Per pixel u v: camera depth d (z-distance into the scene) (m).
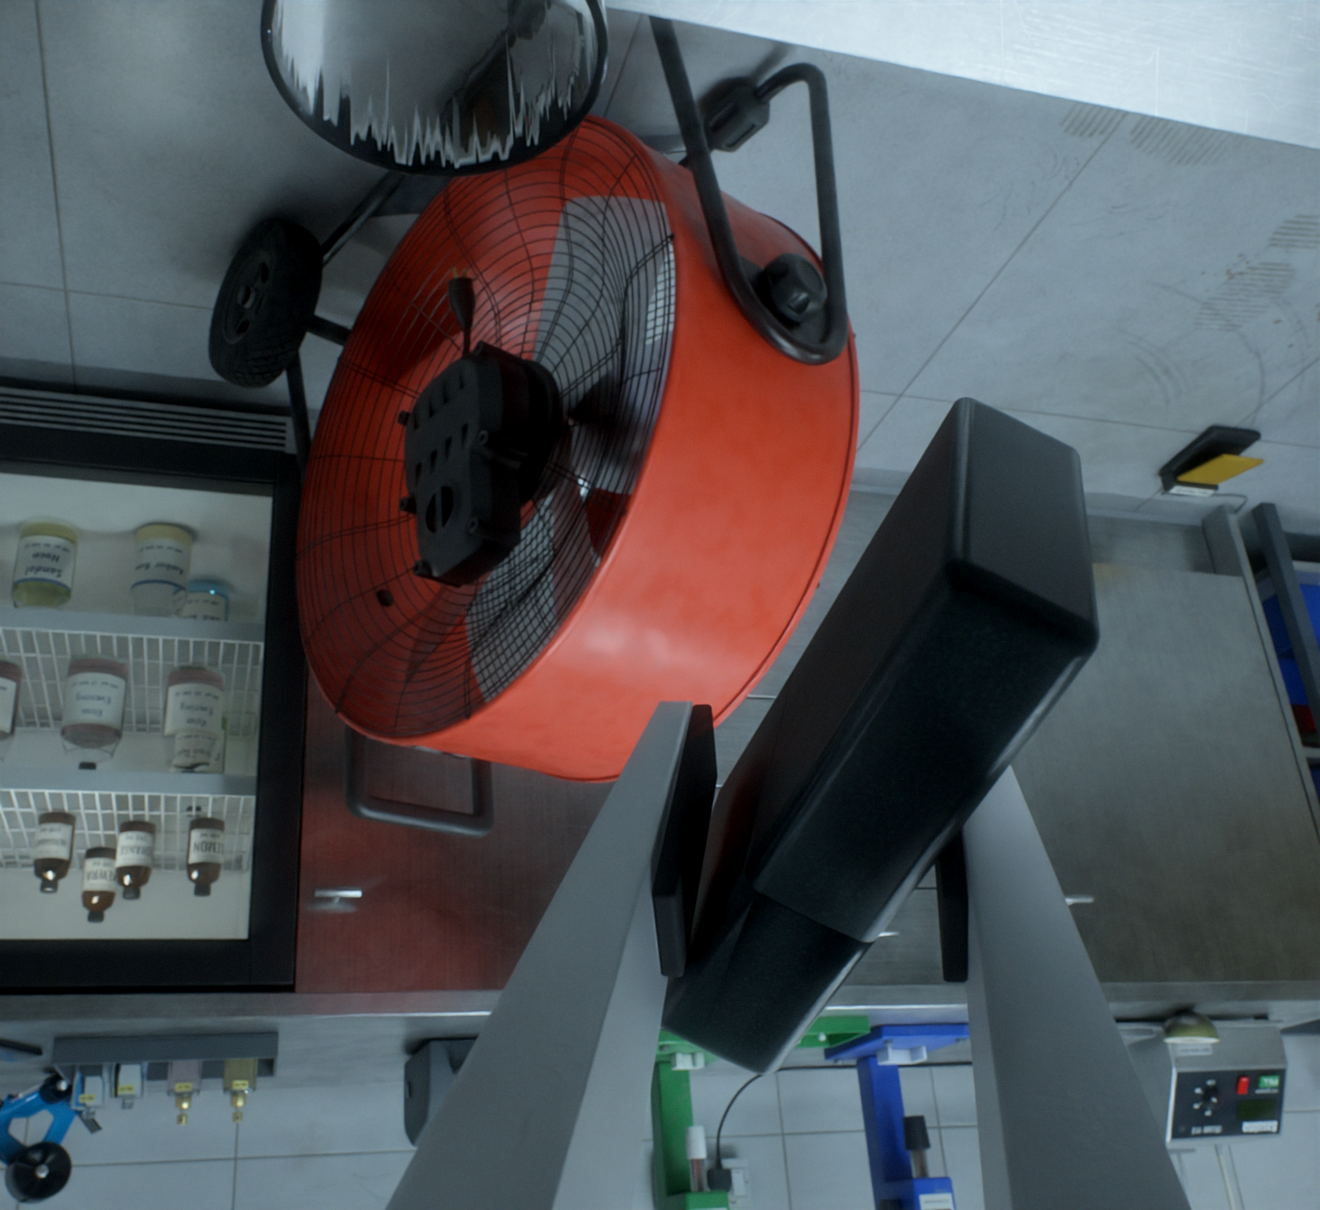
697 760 0.134
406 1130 1.919
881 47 0.388
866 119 1.627
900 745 0.105
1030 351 2.070
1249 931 2.146
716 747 2.014
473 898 1.812
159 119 1.555
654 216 1.450
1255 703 2.352
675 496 1.154
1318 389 2.217
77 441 1.888
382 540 1.674
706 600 1.214
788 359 1.234
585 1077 0.090
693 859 0.127
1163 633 2.360
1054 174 1.732
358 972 1.729
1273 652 2.415
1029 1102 0.085
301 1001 1.656
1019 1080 0.087
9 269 1.759
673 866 0.119
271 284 1.611
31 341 1.891
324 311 1.876
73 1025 1.598
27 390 1.936
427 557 1.318
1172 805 2.208
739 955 0.119
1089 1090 0.085
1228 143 1.703
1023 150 1.690
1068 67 0.399
